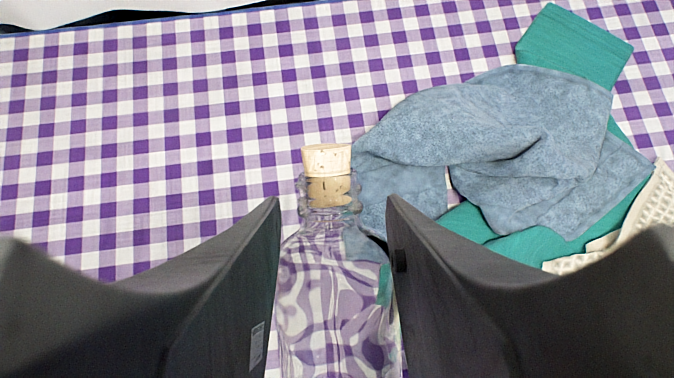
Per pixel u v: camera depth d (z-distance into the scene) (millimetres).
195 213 489
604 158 487
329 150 135
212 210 490
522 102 517
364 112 526
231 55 550
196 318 66
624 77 540
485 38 557
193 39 557
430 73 542
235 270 87
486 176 477
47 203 492
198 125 521
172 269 80
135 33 560
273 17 567
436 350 89
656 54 549
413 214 116
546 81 507
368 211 467
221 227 484
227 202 492
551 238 448
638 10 569
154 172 503
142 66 545
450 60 548
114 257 474
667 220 455
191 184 499
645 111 526
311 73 542
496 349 58
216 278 78
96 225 485
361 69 544
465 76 541
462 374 73
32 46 554
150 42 556
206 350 71
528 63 526
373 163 485
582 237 465
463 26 563
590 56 543
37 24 552
